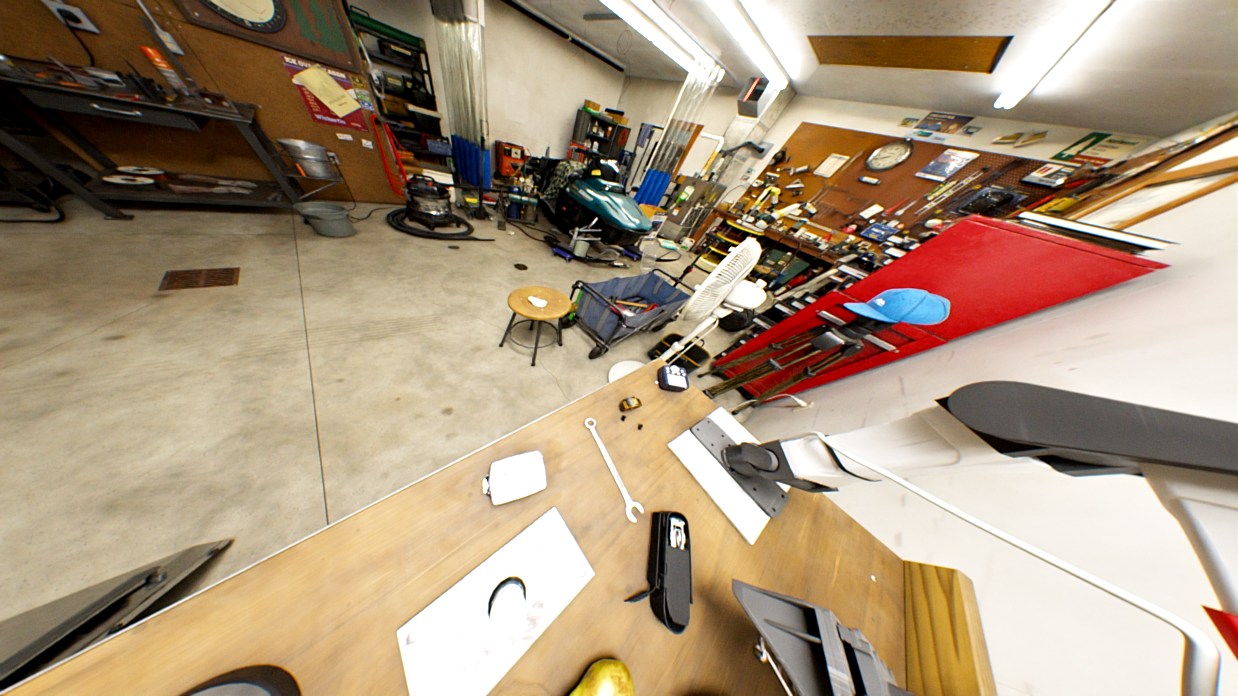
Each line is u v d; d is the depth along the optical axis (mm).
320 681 202
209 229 1695
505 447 378
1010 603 309
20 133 2011
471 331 1571
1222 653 217
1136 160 1677
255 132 1926
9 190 1318
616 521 340
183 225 1661
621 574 299
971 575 351
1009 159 2349
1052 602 292
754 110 3149
